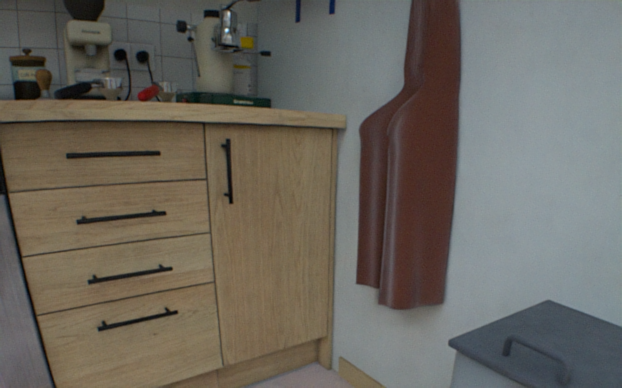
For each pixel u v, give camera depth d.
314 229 1.386
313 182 1.322
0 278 0.839
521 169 0.904
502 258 0.991
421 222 1.034
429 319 1.214
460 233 1.066
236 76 1.474
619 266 0.798
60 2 1.110
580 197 0.824
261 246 1.277
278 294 1.377
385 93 1.143
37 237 0.875
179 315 1.173
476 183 0.997
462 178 1.023
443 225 1.051
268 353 1.508
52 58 1.155
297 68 1.414
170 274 1.117
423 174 1.000
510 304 1.003
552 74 0.804
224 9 1.186
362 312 1.442
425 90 0.944
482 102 0.934
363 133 1.117
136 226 1.017
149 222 1.036
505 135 0.913
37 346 0.934
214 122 1.076
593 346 0.707
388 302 1.103
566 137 0.816
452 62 0.922
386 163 1.087
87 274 0.975
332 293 1.532
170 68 1.400
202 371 1.281
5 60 1.071
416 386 1.321
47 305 0.933
